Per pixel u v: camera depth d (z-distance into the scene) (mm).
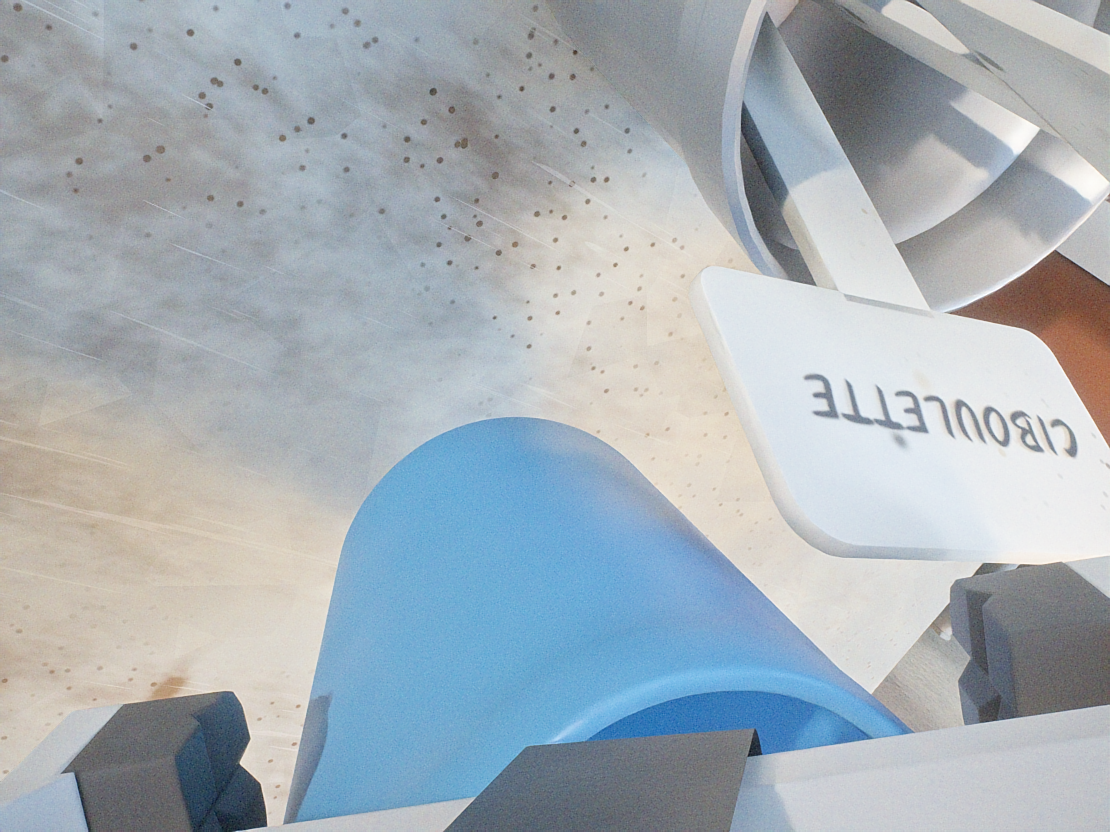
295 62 181
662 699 86
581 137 207
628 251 224
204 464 213
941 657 1683
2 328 185
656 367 243
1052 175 165
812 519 114
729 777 57
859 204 158
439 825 61
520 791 59
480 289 216
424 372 221
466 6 187
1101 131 117
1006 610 101
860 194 159
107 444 203
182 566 223
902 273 153
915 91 181
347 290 205
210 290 195
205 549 223
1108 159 129
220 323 199
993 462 137
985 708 108
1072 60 97
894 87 184
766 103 161
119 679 231
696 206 225
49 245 181
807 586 303
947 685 1595
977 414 142
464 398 228
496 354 225
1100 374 183
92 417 199
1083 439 151
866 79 188
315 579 238
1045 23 98
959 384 144
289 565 233
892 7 142
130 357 196
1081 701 97
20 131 170
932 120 178
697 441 260
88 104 172
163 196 184
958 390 143
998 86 134
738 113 130
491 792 59
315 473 223
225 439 212
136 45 170
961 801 55
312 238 197
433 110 194
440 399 226
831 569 303
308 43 180
